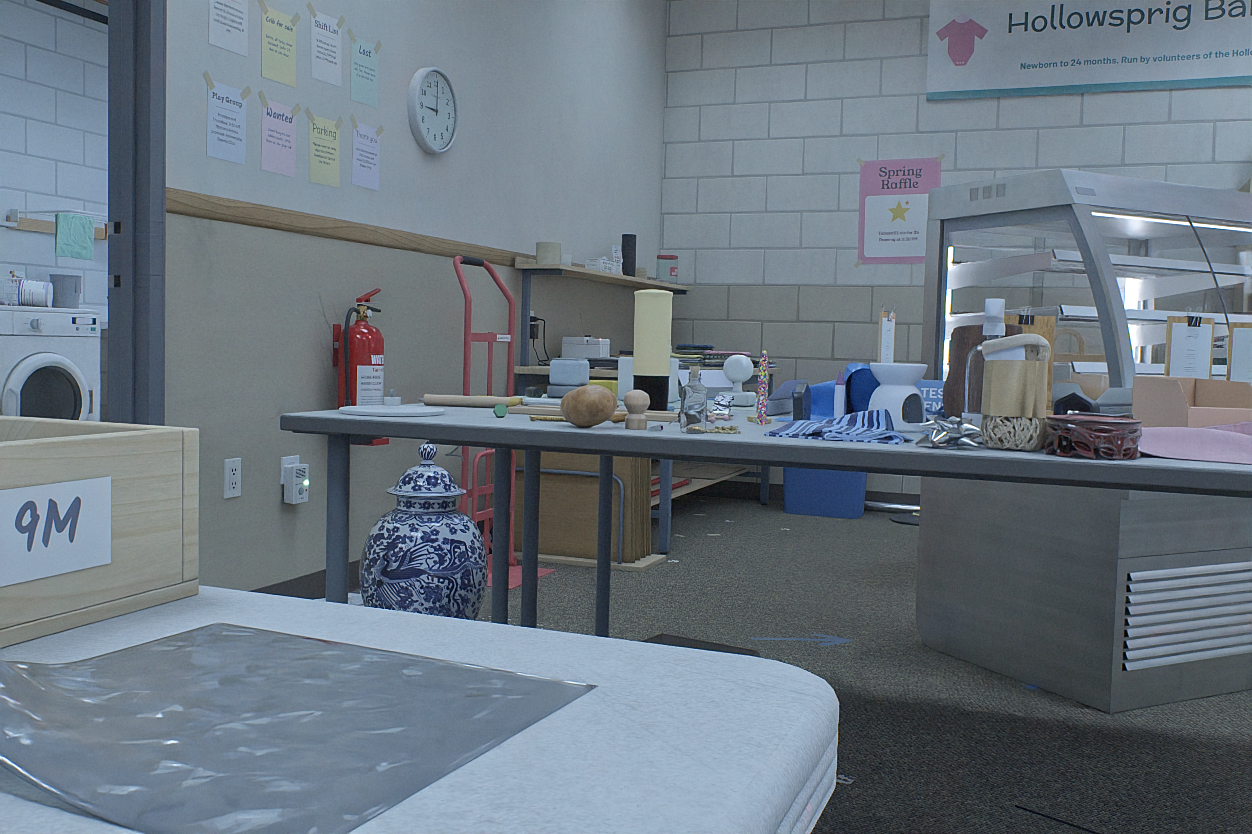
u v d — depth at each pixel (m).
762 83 6.399
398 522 2.765
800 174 6.344
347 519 1.956
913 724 2.679
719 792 0.343
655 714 0.413
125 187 2.981
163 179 3.012
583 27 5.507
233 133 3.267
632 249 5.856
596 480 4.454
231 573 3.347
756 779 0.355
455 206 4.454
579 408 1.745
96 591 0.520
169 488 0.559
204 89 3.153
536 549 2.667
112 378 3.043
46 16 6.466
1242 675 3.014
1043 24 5.838
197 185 3.145
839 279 6.289
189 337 3.144
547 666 0.471
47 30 6.476
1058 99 5.844
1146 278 3.726
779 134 6.376
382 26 3.936
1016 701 2.878
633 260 5.864
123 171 2.982
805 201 6.338
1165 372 2.198
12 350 5.417
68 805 0.321
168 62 3.025
